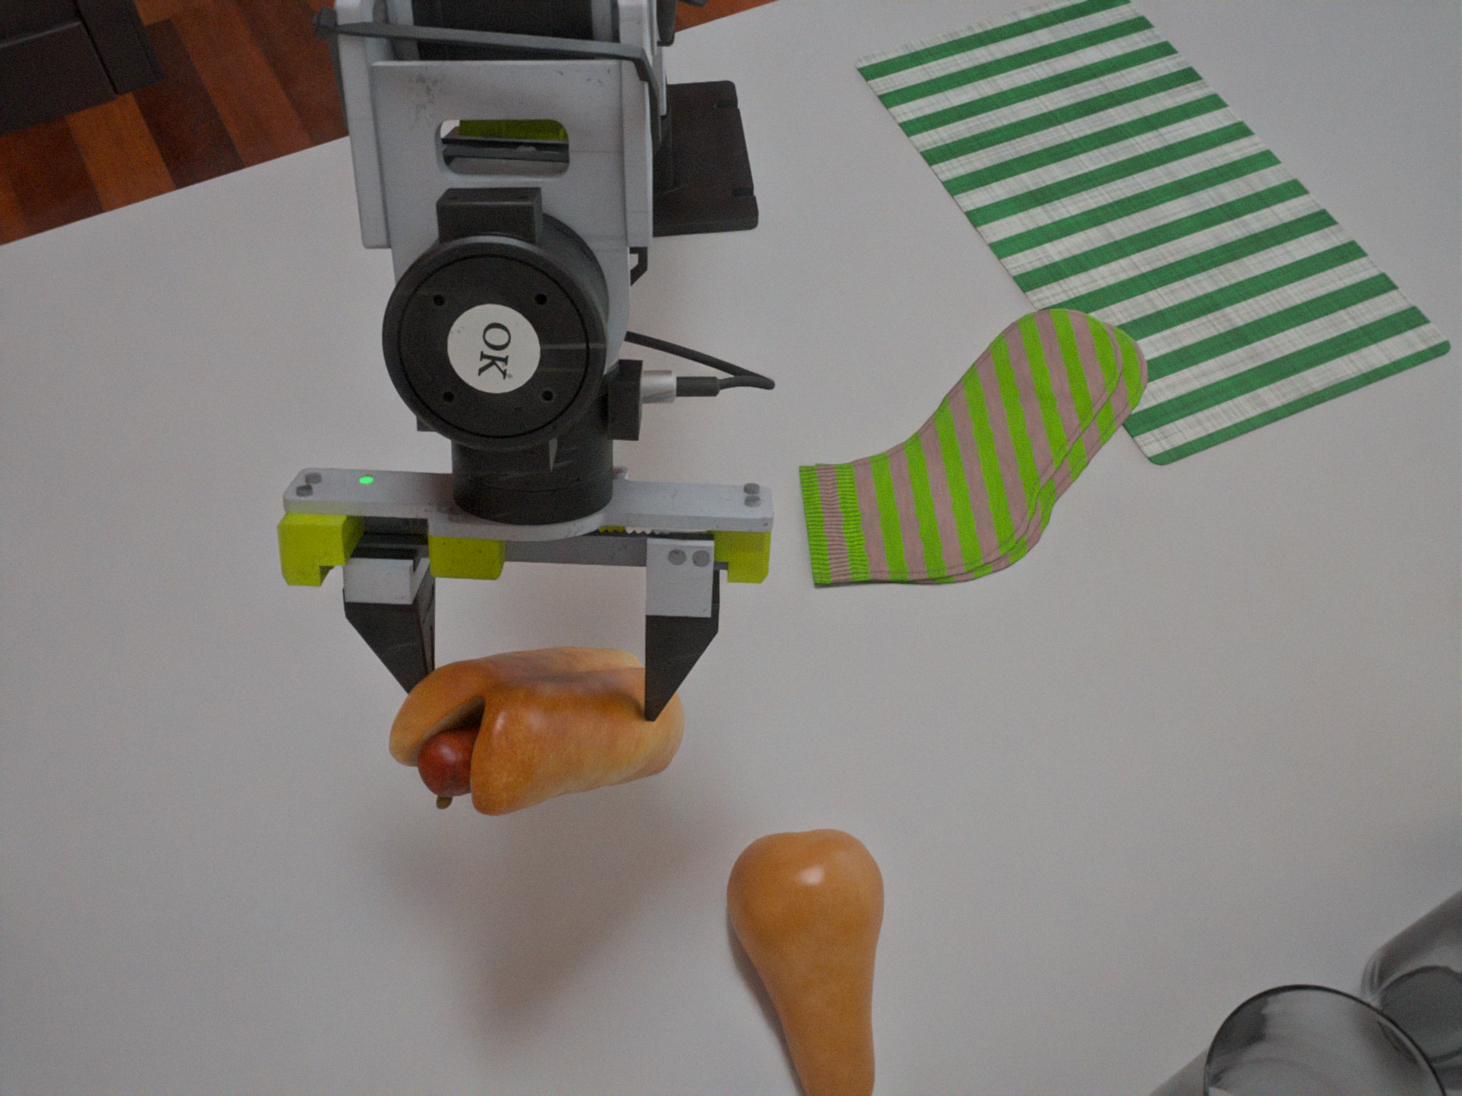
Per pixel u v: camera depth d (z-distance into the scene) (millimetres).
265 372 769
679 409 760
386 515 447
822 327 794
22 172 1974
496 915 609
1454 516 732
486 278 335
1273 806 643
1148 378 777
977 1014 590
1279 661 684
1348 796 647
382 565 452
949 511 722
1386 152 881
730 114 874
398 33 345
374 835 628
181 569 700
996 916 613
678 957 601
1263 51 931
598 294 359
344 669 672
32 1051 575
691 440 749
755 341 787
